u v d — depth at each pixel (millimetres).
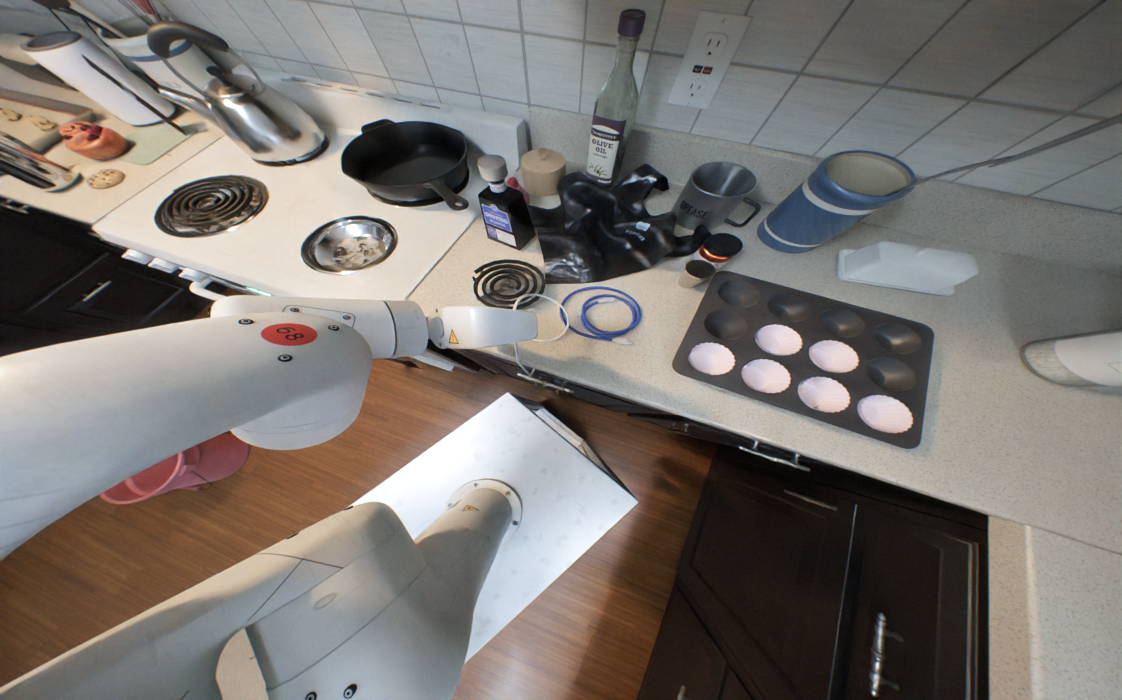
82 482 86
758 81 414
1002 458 391
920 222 515
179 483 1033
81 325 1157
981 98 360
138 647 124
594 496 448
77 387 92
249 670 983
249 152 618
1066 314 471
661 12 380
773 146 488
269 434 166
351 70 611
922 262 442
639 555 1090
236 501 1187
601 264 510
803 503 666
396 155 627
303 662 151
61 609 1062
